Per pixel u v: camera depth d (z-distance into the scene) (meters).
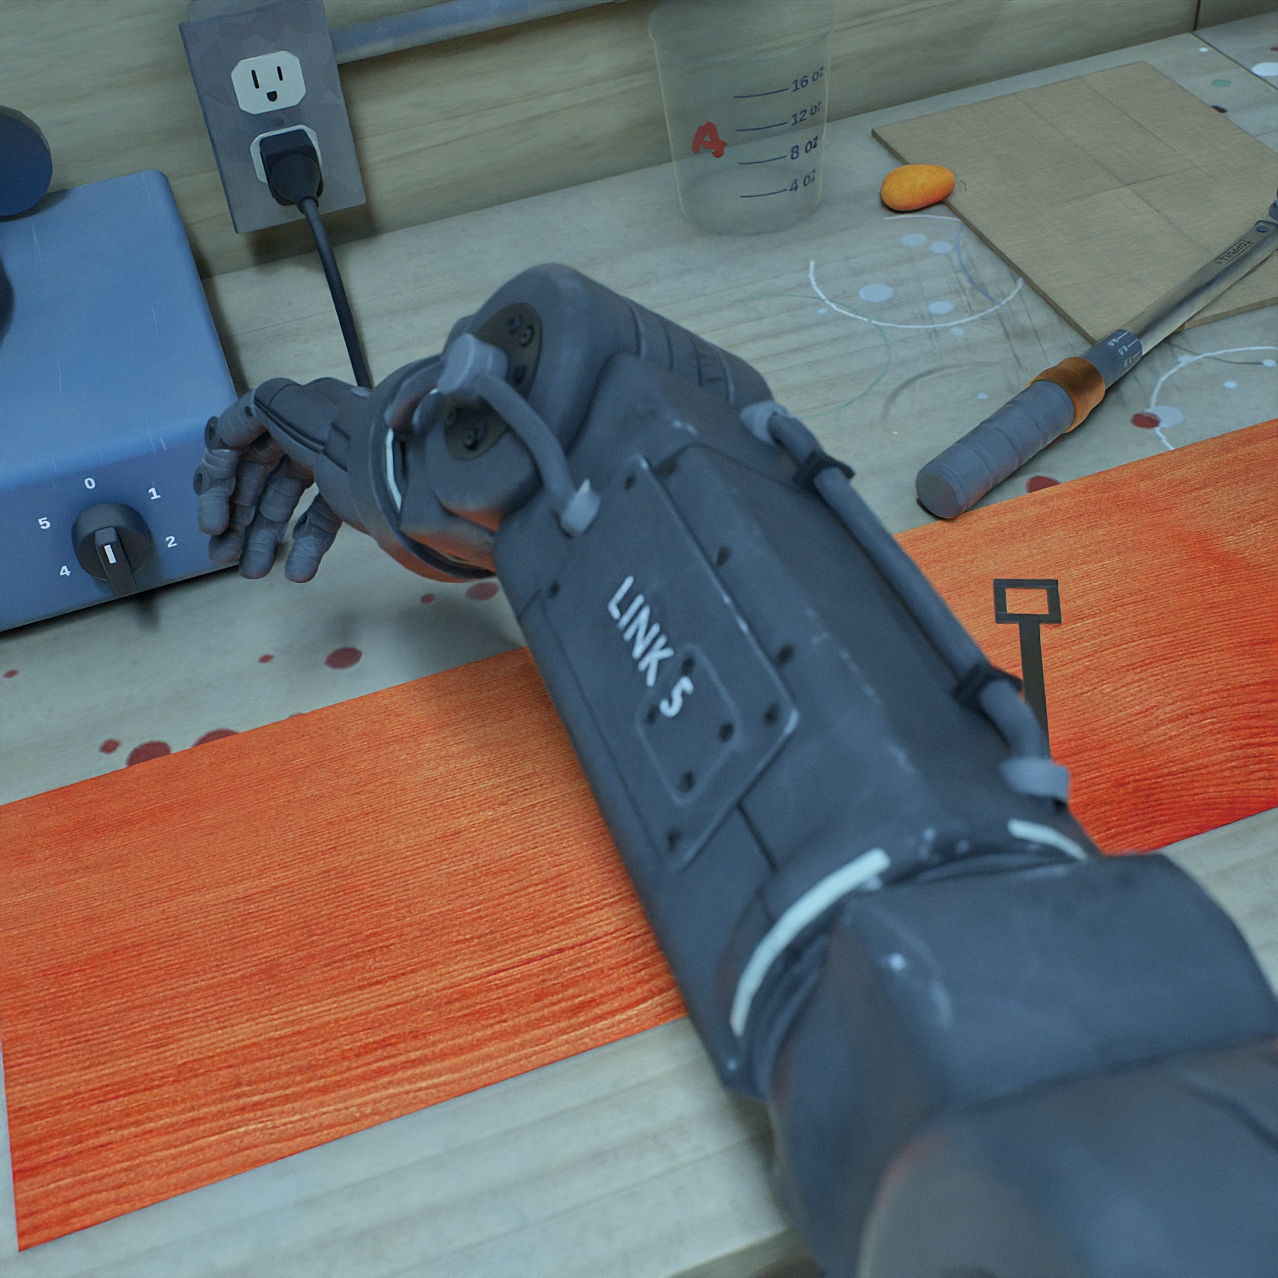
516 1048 0.548
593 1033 0.550
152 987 0.578
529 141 0.956
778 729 0.297
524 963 0.572
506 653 0.686
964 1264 0.189
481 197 0.968
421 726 0.659
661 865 0.313
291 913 0.597
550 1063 0.543
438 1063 0.546
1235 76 1.000
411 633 0.702
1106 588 0.683
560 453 0.377
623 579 0.352
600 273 0.898
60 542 0.689
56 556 0.693
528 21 0.912
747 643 0.312
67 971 0.587
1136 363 0.797
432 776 0.639
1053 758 0.619
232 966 0.582
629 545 0.355
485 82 0.926
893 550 0.348
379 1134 0.531
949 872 0.263
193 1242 0.509
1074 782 0.610
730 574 0.325
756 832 0.295
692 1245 0.495
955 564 0.702
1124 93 0.986
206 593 0.732
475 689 0.672
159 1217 0.516
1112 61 1.028
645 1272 0.490
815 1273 0.570
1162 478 0.731
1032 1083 0.221
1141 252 0.859
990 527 0.717
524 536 0.393
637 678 0.337
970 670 0.313
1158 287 0.834
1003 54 1.026
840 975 0.250
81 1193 0.523
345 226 0.951
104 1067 0.556
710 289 0.877
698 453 0.351
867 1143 0.247
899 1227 0.204
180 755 0.659
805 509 0.362
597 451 0.379
